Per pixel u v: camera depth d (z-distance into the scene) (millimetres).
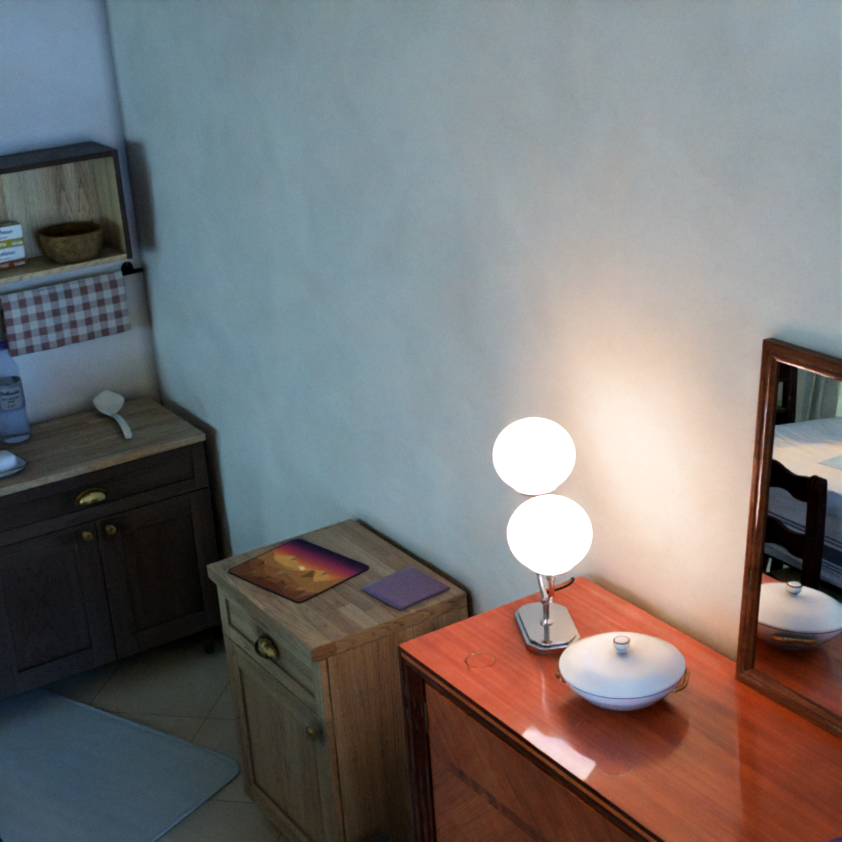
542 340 2986
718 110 2399
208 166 4146
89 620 4542
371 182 3402
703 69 2403
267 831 3967
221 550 4841
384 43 3201
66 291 4598
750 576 2548
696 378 2615
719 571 2700
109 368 4829
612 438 2871
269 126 3765
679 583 2810
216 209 4175
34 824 4051
